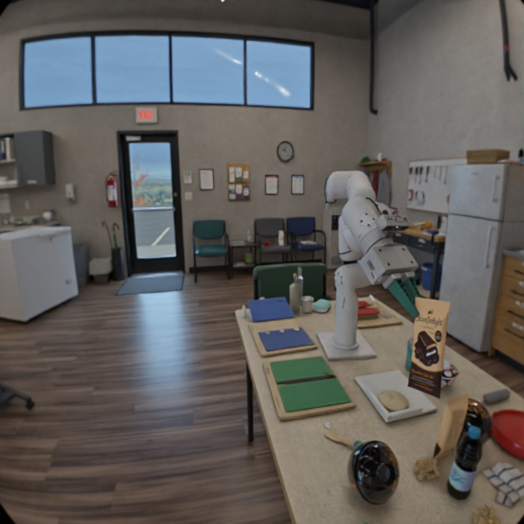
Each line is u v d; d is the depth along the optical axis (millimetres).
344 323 1230
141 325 3274
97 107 4399
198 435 1813
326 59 5037
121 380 2321
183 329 3192
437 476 671
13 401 1965
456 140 3462
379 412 895
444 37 3442
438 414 878
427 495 626
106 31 4205
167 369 2488
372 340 1342
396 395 936
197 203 5033
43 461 1519
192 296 4138
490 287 2439
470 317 2658
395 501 622
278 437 822
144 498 1388
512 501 546
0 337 2862
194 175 4935
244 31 4660
